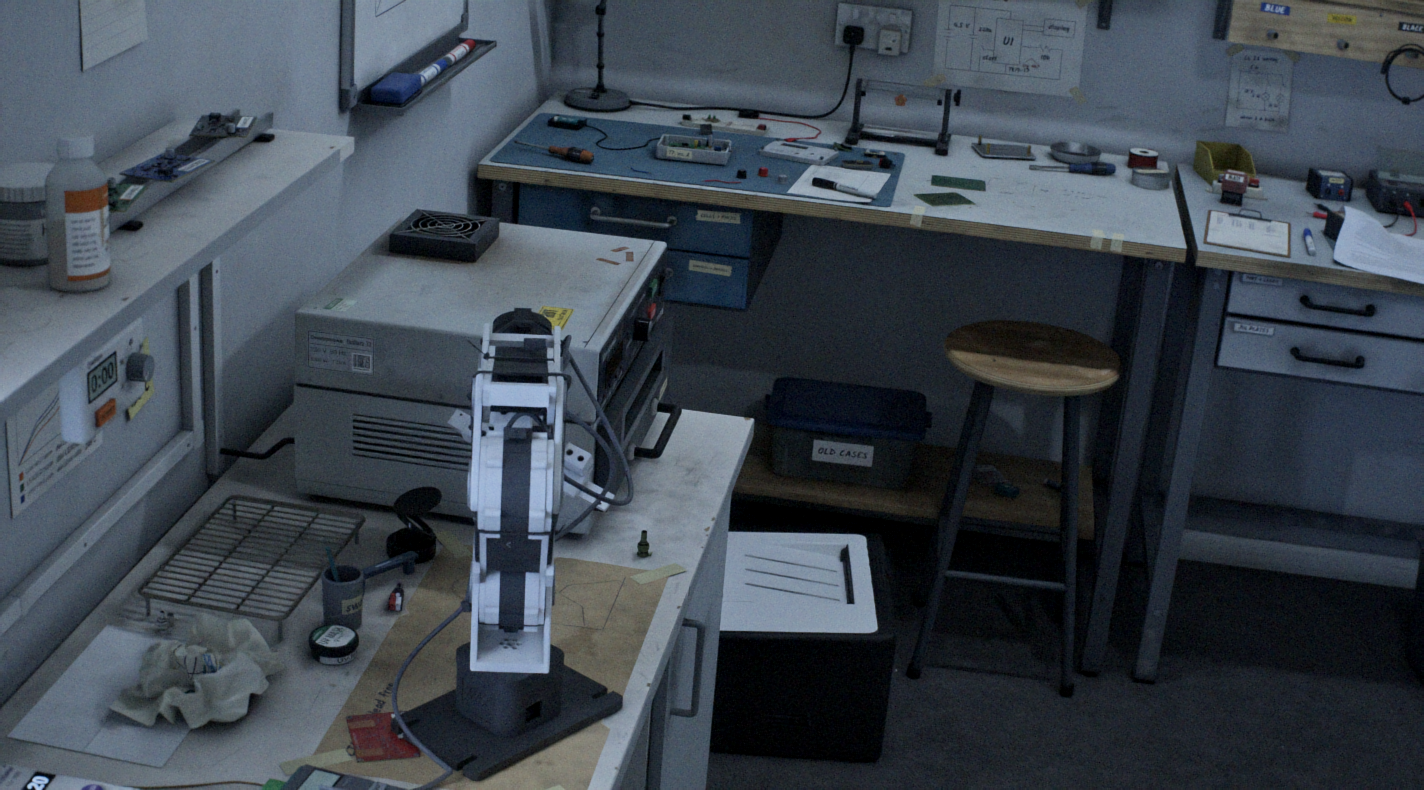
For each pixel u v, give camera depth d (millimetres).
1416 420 3934
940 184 3514
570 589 2194
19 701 1883
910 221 3340
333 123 2711
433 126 3207
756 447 4022
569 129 3693
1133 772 3326
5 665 1912
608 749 1893
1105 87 3808
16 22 1764
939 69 3856
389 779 1816
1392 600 4000
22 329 1534
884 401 3941
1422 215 3582
